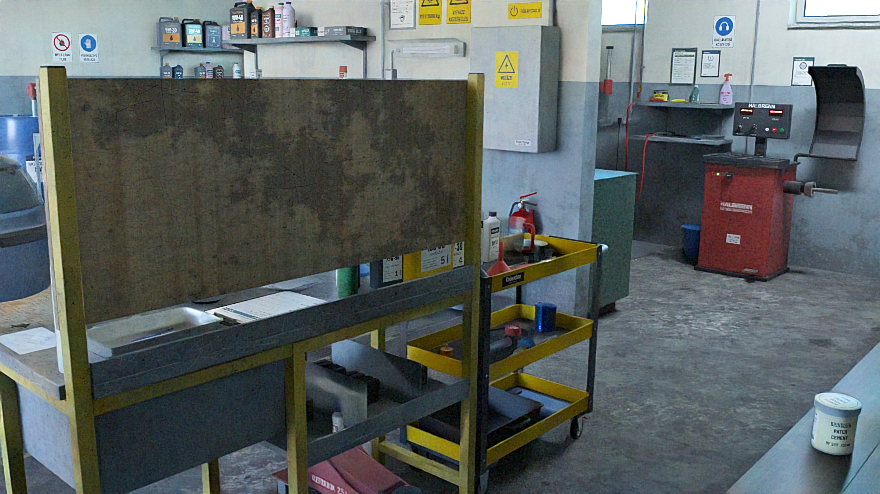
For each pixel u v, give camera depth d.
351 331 2.253
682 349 4.597
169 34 7.991
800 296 5.774
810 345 4.687
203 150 1.856
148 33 8.020
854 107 6.216
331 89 2.119
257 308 2.254
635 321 5.131
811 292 5.889
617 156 7.651
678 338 4.802
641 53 7.362
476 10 4.881
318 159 2.121
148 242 1.784
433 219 2.506
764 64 6.686
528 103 4.506
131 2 7.834
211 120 1.860
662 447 3.357
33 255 3.526
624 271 5.246
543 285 4.851
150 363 1.778
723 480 3.077
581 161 4.551
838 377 4.174
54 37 7.321
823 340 4.782
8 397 1.984
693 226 7.225
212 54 8.610
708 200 6.404
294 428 2.144
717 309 5.420
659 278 6.253
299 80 2.035
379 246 2.343
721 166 6.292
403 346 2.998
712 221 6.407
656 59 7.320
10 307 5.203
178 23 8.034
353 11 5.581
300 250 2.120
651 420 3.626
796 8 6.604
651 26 7.304
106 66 7.743
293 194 2.075
